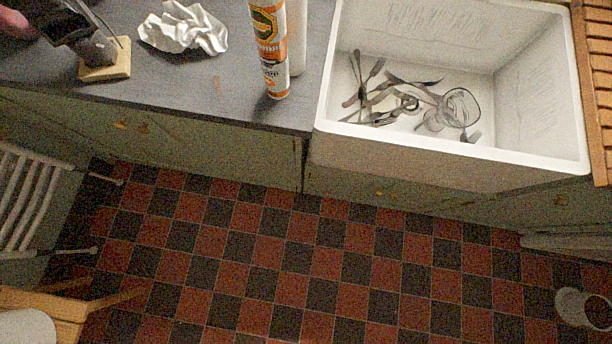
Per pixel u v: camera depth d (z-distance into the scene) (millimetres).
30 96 656
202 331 1180
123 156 1172
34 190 942
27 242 941
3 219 923
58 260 1155
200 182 1370
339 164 729
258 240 1293
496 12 645
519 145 677
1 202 838
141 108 516
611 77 529
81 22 441
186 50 527
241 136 664
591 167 513
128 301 1210
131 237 1288
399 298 1232
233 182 1372
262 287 1234
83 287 1223
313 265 1265
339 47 848
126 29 539
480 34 711
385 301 1225
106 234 1290
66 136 986
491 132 783
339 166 749
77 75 508
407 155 572
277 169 930
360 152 606
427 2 652
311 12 559
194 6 502
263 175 1070
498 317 1213
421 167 632
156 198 1343
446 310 1218
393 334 1188
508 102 744
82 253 1264
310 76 515
